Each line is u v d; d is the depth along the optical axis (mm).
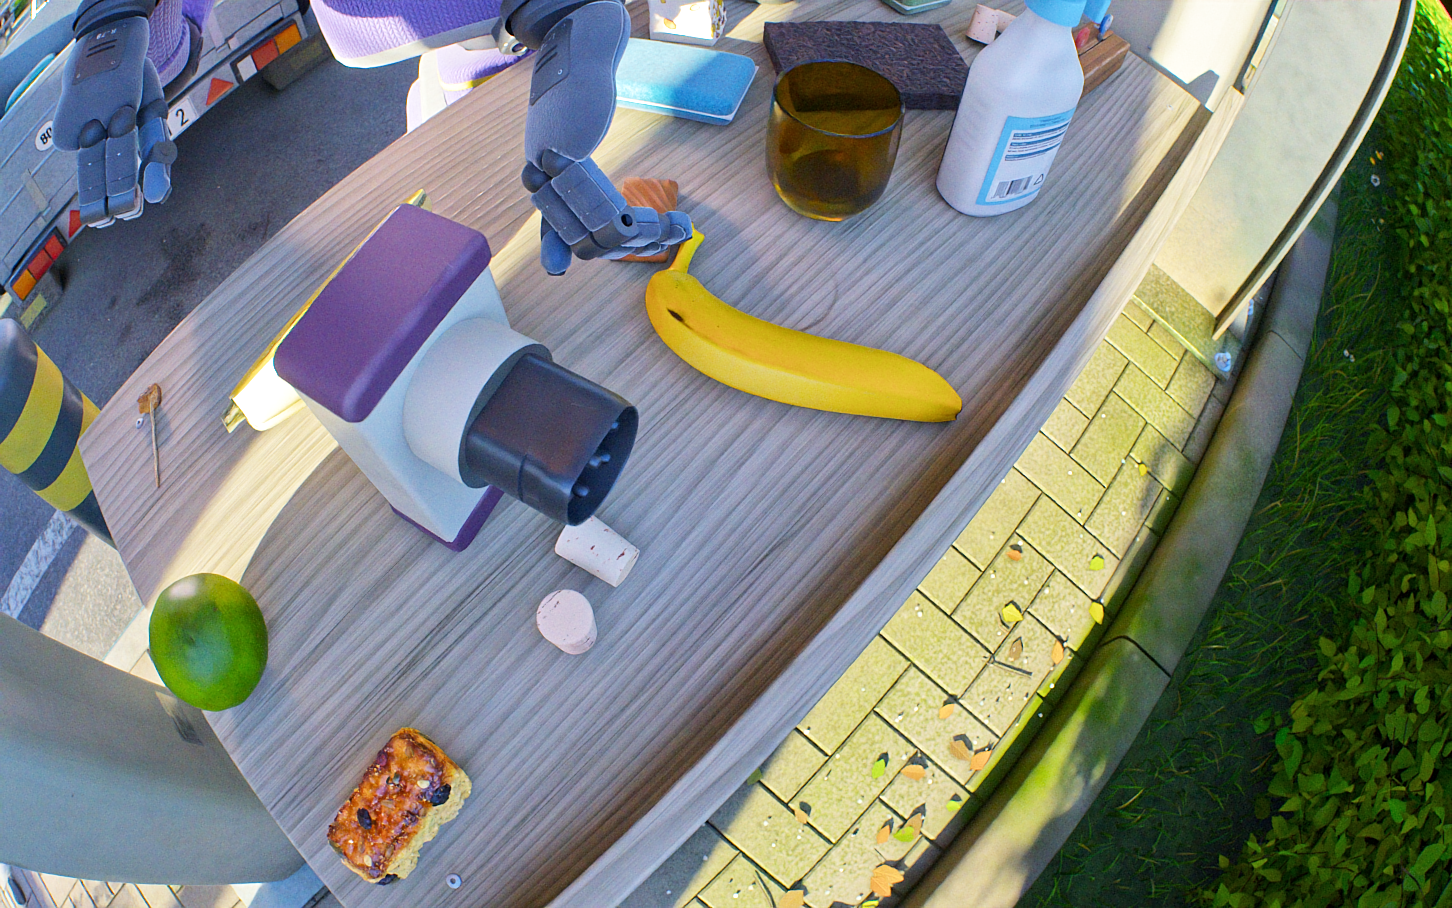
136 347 1443
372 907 312
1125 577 1270
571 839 333
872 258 465
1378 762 600
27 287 1191
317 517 393
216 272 1521
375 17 673
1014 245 474
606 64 323
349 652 364
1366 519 1202
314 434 412
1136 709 1080
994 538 1298
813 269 460
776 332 397
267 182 1636
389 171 495
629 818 338
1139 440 1380
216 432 412
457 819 334
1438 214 1178
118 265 1554
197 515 391
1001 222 482
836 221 476
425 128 513
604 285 453
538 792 342
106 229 1619
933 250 469
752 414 420
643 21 567
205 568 378
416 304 258
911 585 338
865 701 1188
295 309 448
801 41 529
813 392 395
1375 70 693
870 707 1186
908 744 1161
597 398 277
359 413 251
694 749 352
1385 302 1440
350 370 247
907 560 343
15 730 377
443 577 382
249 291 455
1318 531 1171
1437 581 768
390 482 315
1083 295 461
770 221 474
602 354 434
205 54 1309
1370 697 866
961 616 1244
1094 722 1074
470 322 284
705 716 358
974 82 393
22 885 872
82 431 526
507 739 351
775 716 315
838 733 1168
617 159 496
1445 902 279
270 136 1713
